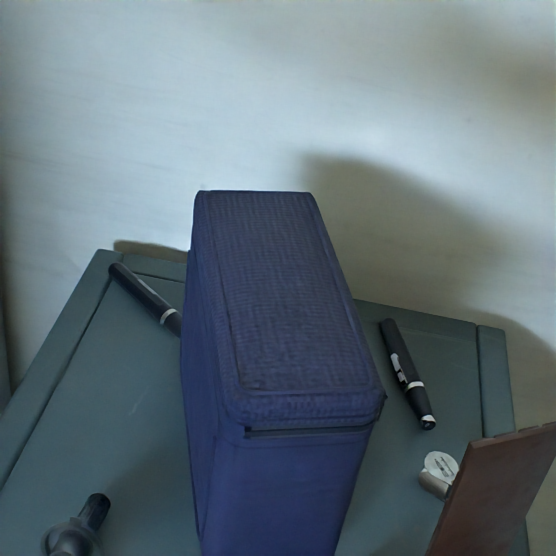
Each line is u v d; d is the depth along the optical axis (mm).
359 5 682
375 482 642
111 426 649
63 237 874
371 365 486
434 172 764
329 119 747
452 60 699
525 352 878
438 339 788
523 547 614
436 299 853
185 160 795
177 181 811
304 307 511
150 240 859
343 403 463
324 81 726
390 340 755
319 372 472
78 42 738
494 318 857
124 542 571
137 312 757
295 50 713
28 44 746
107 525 579
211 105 756
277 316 501
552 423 496
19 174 833
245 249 550
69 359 702
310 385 464
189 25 713
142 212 839
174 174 806
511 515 539
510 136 732
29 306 941
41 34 738
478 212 783
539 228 785
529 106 713
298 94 737
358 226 812
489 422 710
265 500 502
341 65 715
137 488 607
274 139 767
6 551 554
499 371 764
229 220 578
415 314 813
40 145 809
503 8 667
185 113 765
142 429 651
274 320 498
